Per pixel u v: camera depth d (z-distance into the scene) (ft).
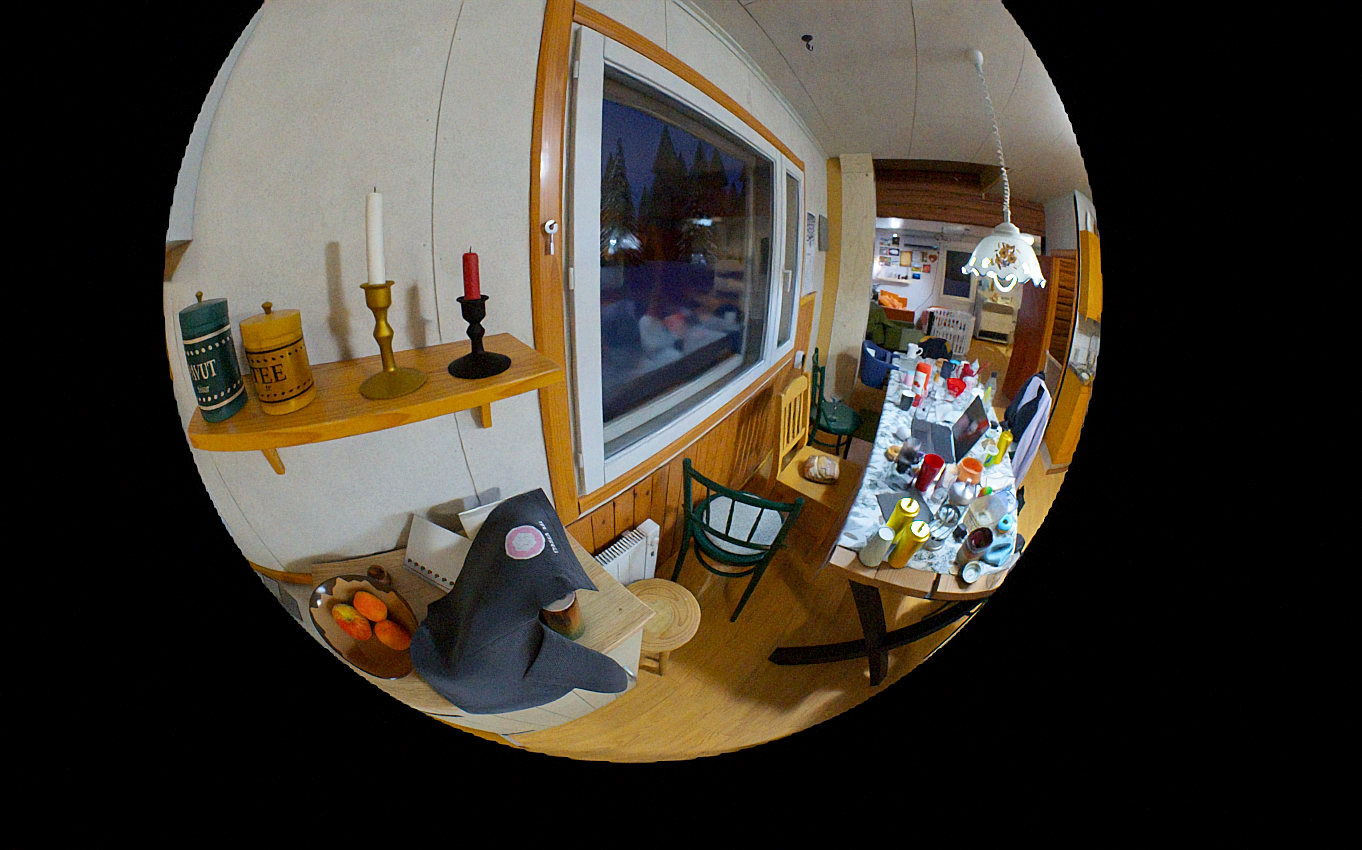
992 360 9.196
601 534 2.543
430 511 1.422
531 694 0.485
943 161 6.463
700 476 2.743
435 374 1.097
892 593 2.043
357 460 1.118
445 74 1.252
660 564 3.590
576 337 2.060
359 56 0.863
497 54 1.415
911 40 1.910
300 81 0.658
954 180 6.979
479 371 1.123
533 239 1.793
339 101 0.875
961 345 11.413
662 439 2.963
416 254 1.344
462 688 0.333
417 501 1.365
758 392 4.925
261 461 0.629
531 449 1.965
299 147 0.784
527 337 1.875
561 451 2.098
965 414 2.671
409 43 1.037
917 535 1.260
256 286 0.715
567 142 1.882
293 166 0.785
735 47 3.232
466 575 1.049
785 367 5.971
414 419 0.842
